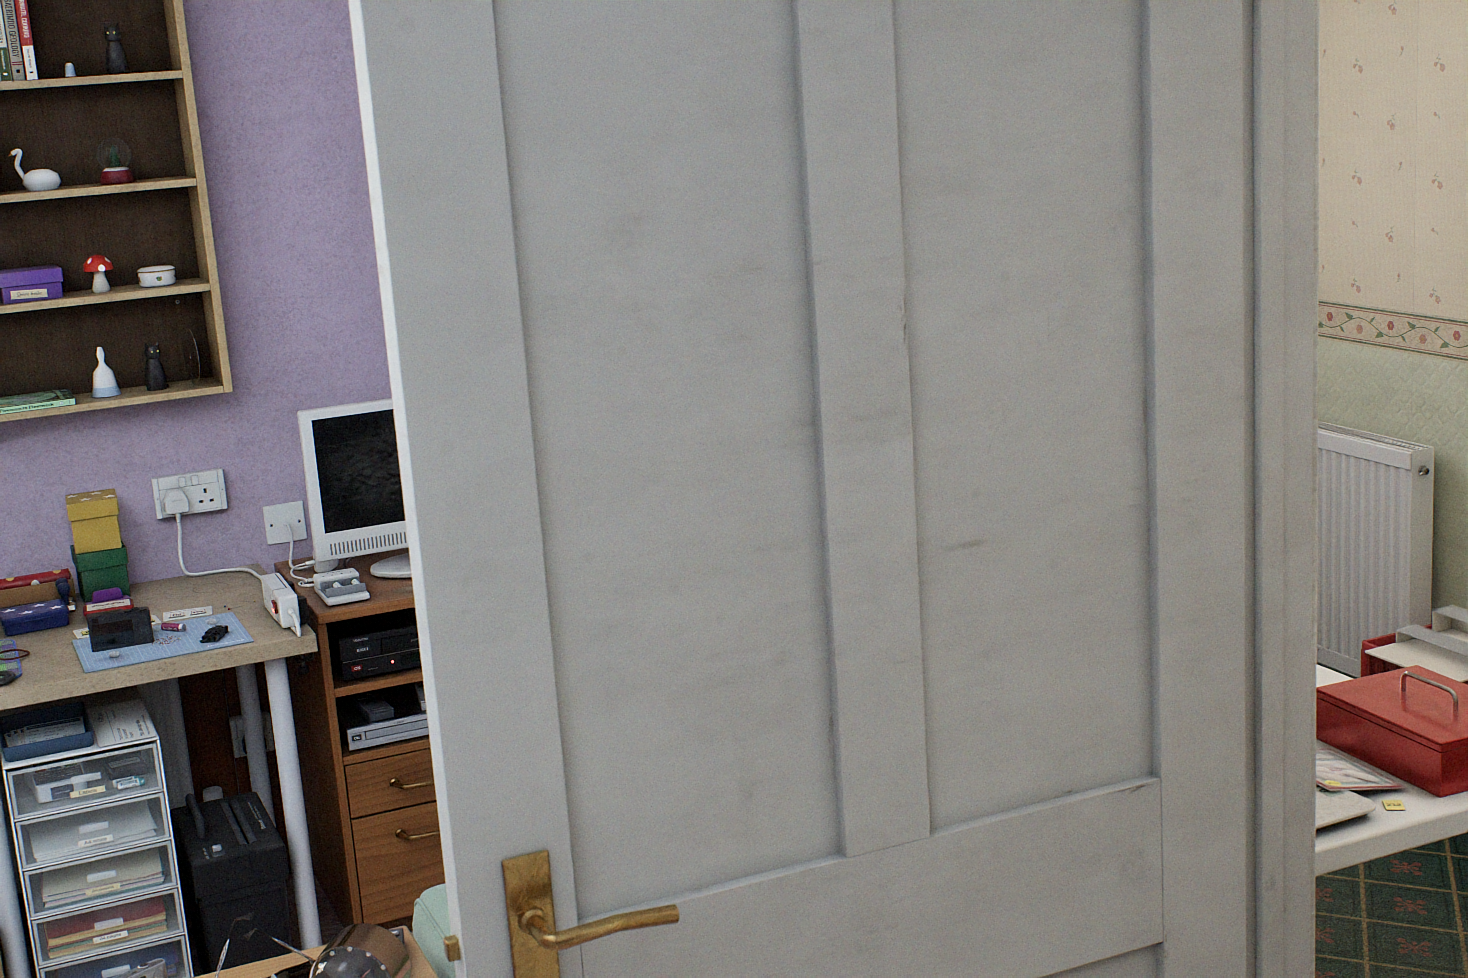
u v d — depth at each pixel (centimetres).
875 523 171.3
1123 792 188.6
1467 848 396.4
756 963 174.9
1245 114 184.7
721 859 172.9
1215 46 176.5
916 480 173.8
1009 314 174.5
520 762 161.4
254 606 371.3
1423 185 431.1
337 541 383.8
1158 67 174.4
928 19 165.5
